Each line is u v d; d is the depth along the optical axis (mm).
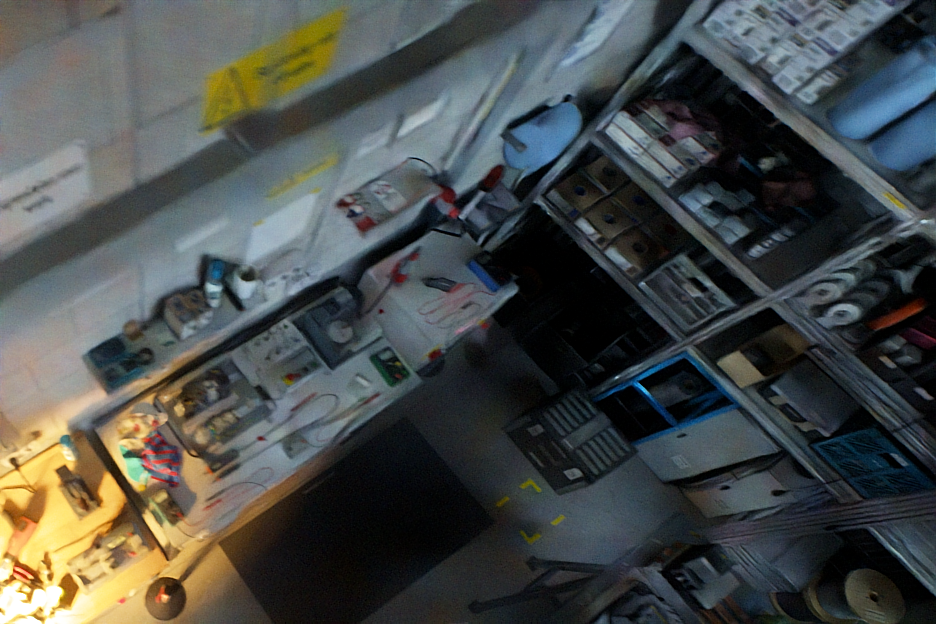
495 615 3019
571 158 2604
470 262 2421
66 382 1879
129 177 1223
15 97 911
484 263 2397
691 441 2970
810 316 2209
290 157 667
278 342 2373
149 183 626
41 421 2025
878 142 1852
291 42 1159
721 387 2630
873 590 2732
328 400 2377
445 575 3076
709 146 2308
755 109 3849
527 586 2790
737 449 2790
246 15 1040
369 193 1918
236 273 1881
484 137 2176
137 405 2360
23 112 942
